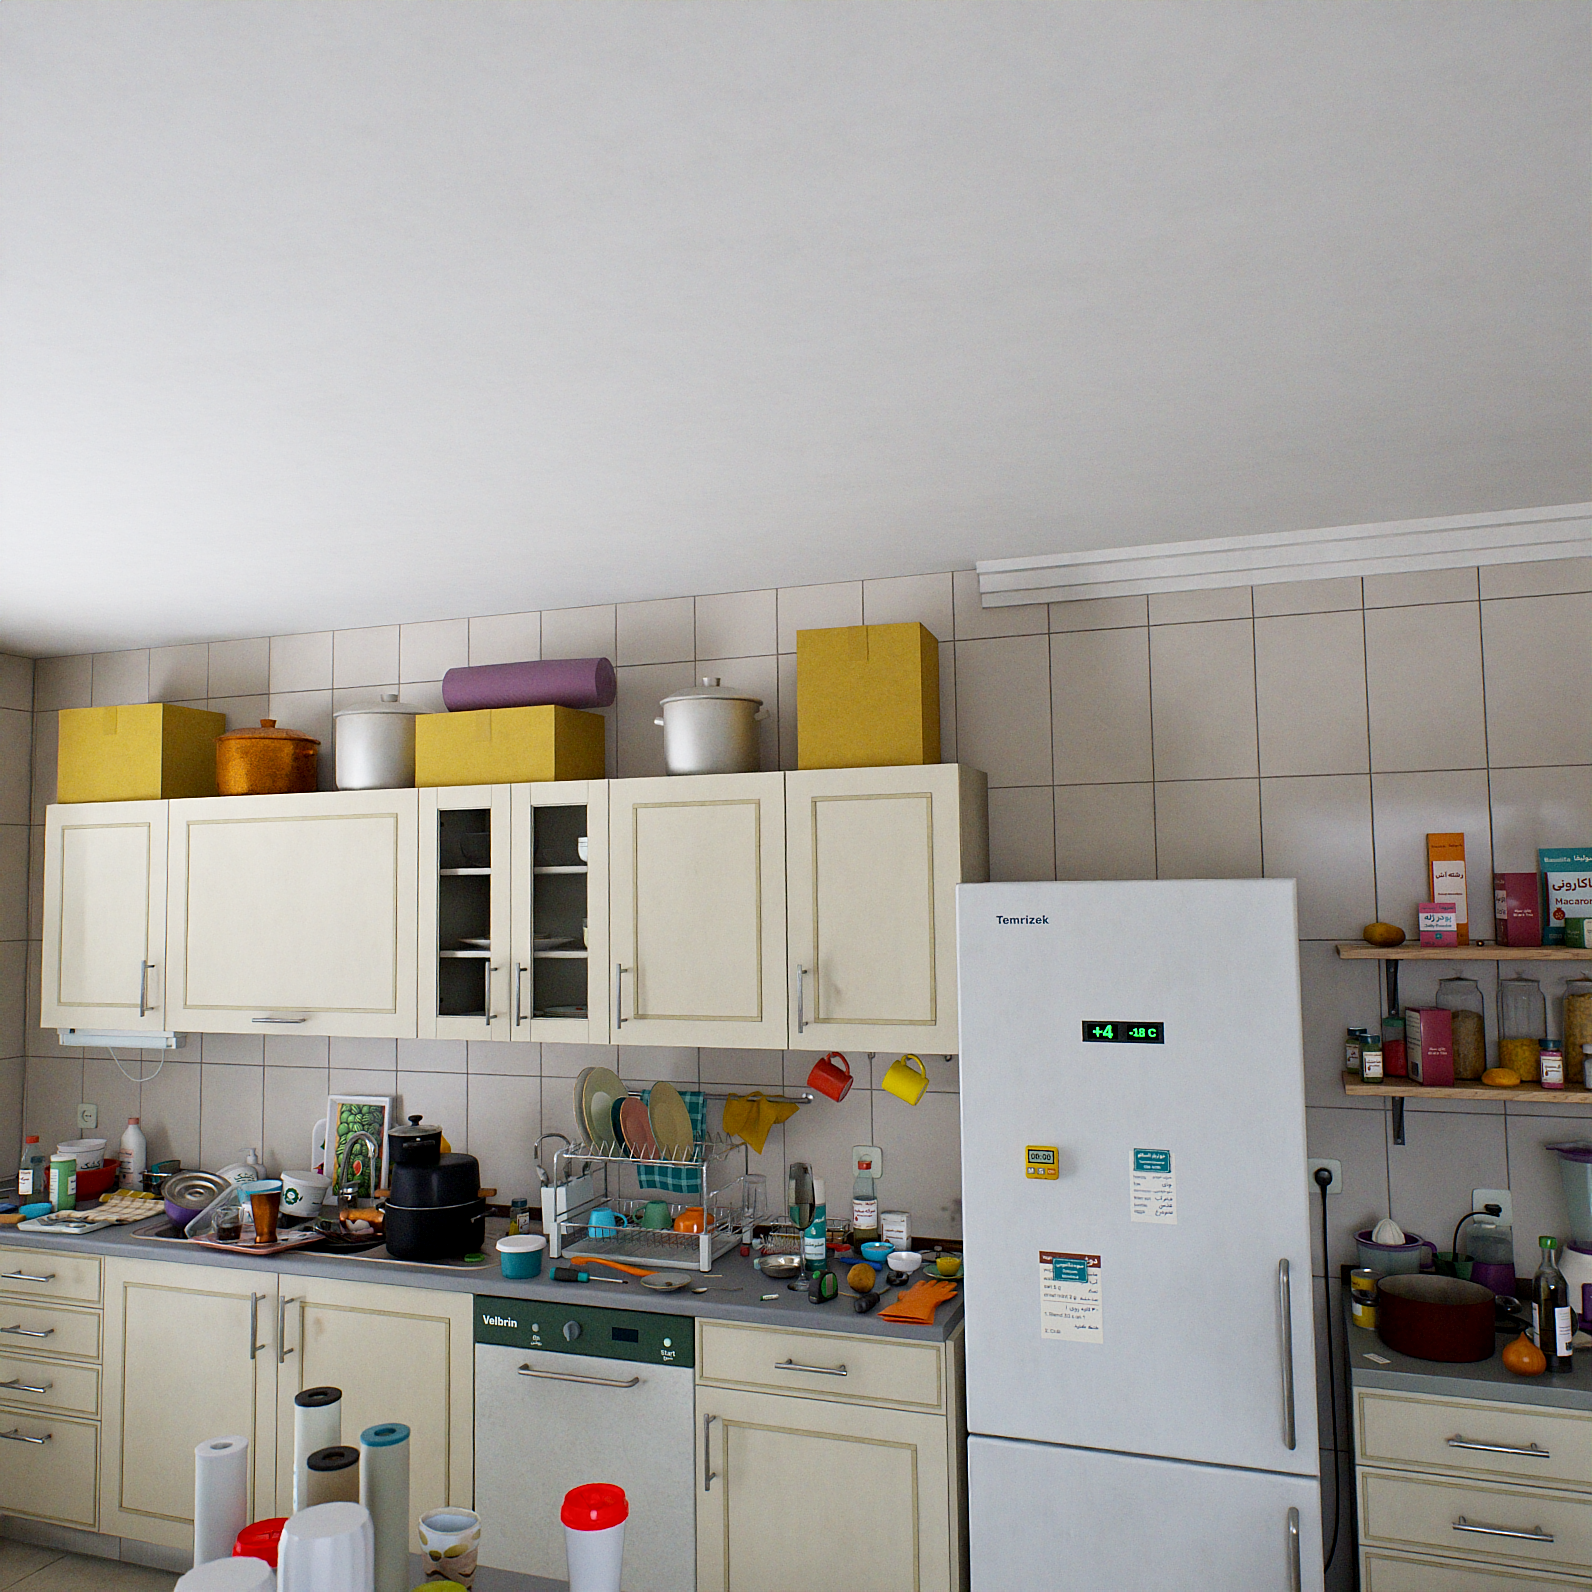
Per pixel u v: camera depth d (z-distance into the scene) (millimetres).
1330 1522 3199
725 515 3083
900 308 1994
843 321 2037
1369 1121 3222
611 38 1353
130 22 1318
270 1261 3564
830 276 1886
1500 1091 2910
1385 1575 2626
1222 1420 2664
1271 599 3371
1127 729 3473
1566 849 3078
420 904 3787
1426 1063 2985
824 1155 3682
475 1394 3351
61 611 4015
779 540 3311
